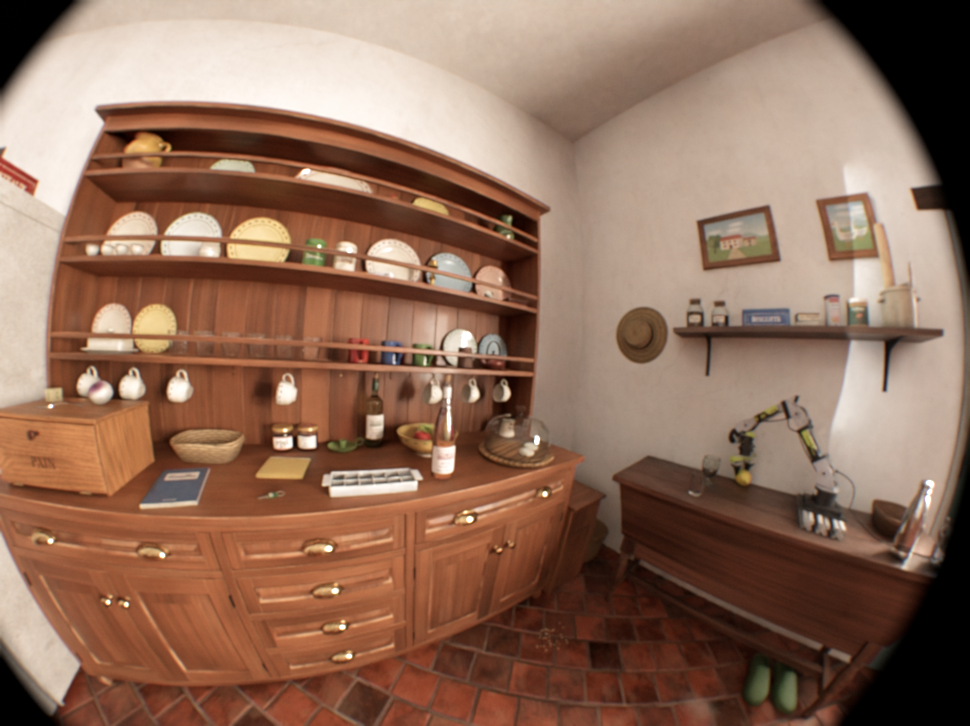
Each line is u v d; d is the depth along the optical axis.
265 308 0.857
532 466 0.883
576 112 1.345
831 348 0.467
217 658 0.373
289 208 0.827
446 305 1.215
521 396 1.304
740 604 0.441
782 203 0.563
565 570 1.112
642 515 0.889
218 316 0.770
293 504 0.534
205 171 0.517
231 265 0.632
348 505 0.575
